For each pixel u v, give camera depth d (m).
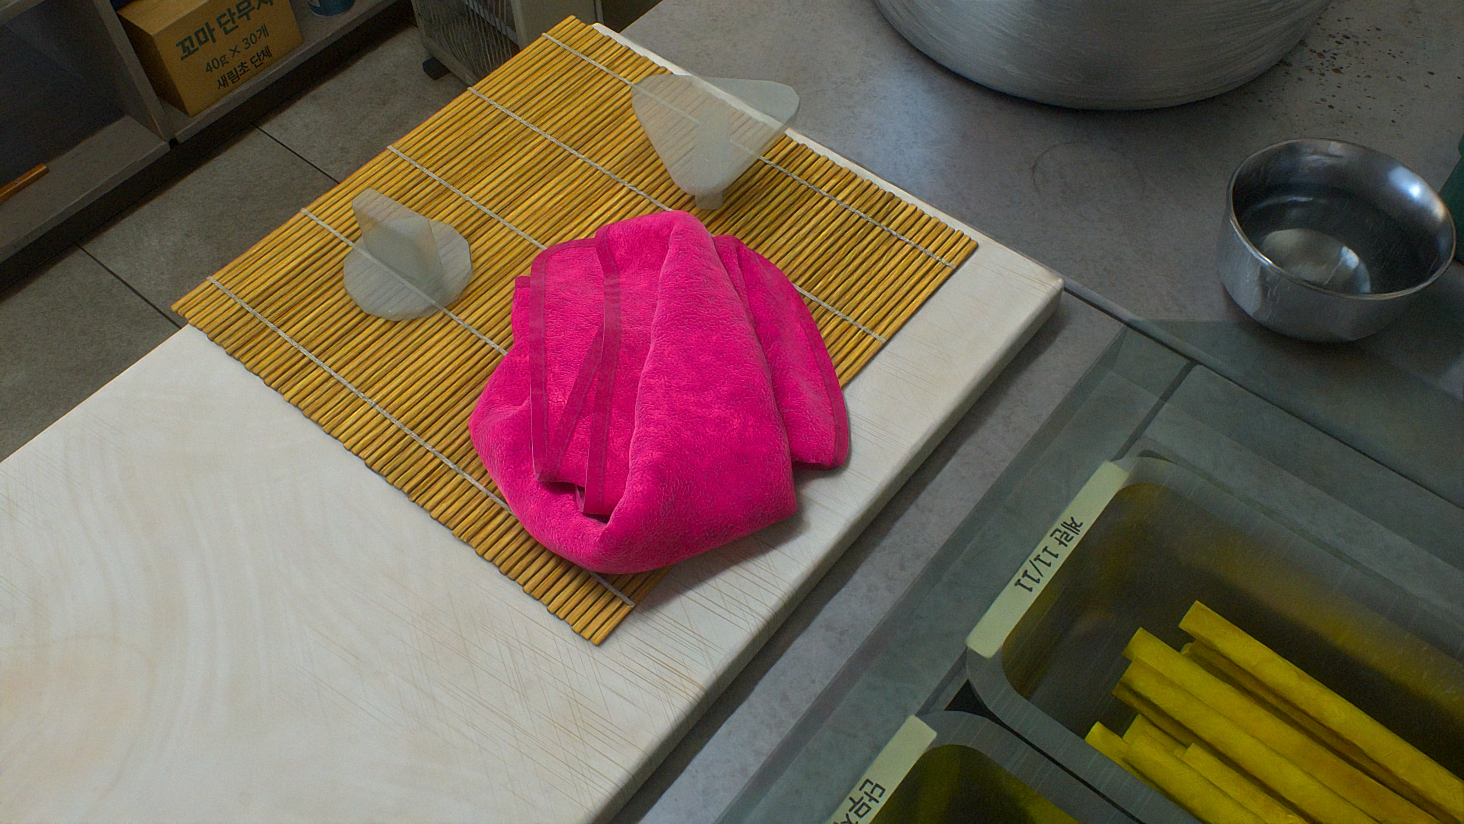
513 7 1.600
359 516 0.468
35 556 0.460
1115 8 0.539
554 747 0.417
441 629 0.442
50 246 1.701
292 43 1.805
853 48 0.645
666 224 0.502
